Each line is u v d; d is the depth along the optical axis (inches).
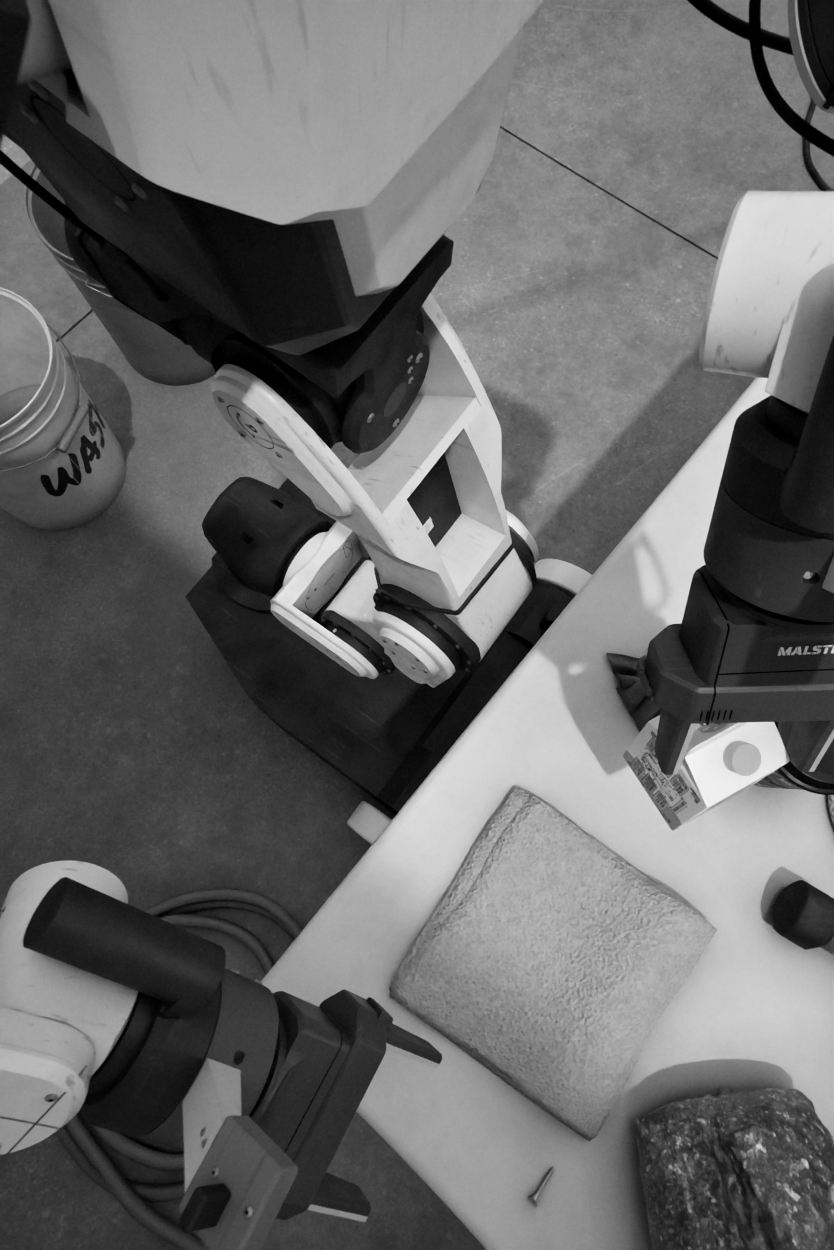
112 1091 15.87
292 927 52.07
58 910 14.71
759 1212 20.92
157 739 57.65
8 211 72.69
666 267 69.30
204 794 56.35
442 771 27.53
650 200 71.54
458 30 12.08
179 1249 47.65
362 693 51.45
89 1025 15.11
